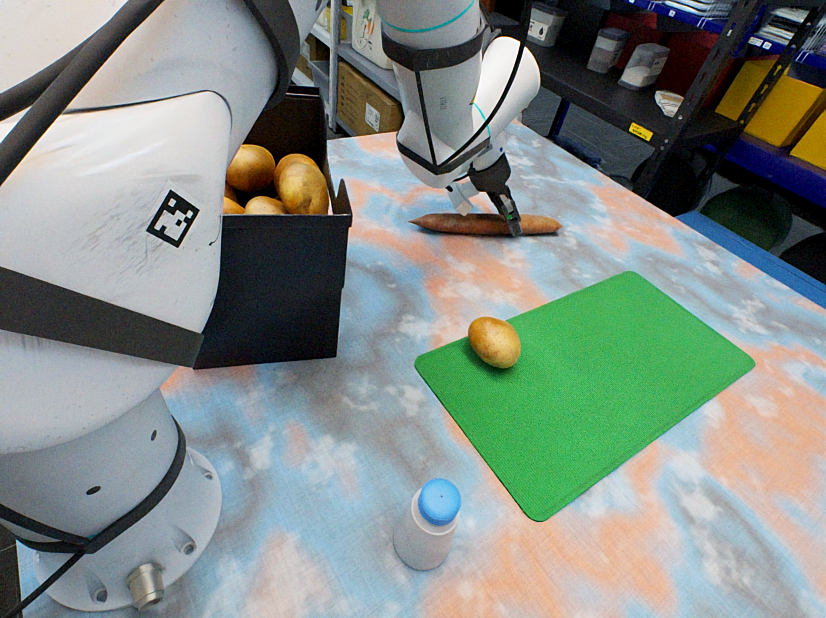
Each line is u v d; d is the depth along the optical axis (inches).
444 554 17.65
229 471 19.55
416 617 16.84
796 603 19.44
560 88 56.43
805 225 116.55
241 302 20.20
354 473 20.33
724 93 60.97
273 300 20.55
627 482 22.19
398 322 27.46
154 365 7.66
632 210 42.62
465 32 18.00
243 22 6.96
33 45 5.53
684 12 125.26
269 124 26.50
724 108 59.27
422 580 17.73
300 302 21.04
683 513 21.51
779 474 23.96
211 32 6.63
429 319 28.06
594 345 28.51
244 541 17.73
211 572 16.85
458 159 23.31
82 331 5.93
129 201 5.93
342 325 26.57
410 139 22.91
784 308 34.94
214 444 20.29
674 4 127.83
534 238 36.55
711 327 31.65
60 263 5.45
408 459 21.22
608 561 19.38
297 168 23.16
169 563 16.13
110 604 15.48
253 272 19.11
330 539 18.25
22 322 5.17
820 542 21.60
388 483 20.25
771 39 112.90
